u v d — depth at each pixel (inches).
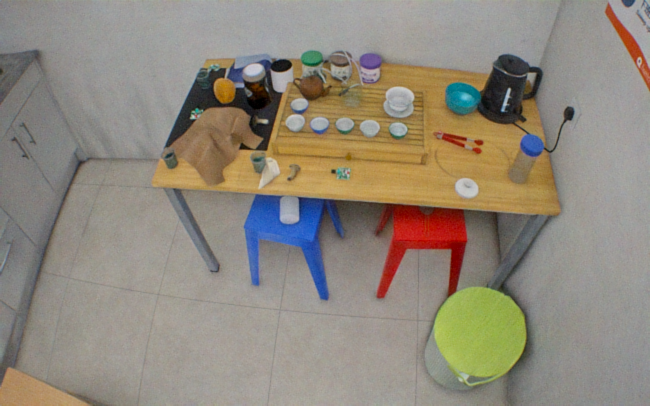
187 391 66.11
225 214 84.72
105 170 89.18
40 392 43.14
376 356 71.90
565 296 52.58
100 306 72.29
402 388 69.20
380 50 66.27
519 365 66.01
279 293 76.85
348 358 71.47
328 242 82.73
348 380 69.48
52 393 43.46
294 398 67.30
